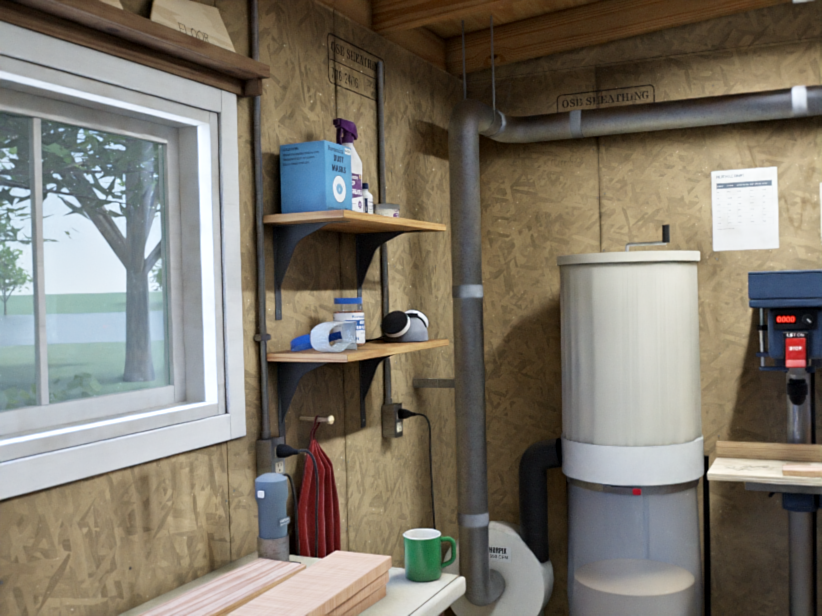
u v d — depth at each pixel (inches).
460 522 114.53
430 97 125.24
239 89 82.75
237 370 82.15
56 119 68.13
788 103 113.31
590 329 111.30
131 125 75.68
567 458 115.38
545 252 132.92
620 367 109.07
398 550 113.15
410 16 108.72
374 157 109.20
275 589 64.57
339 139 93.16
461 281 113.40
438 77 128.03
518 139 129.37
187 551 75.83
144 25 67.51
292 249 88.26
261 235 85.48
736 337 121.63
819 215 116.79
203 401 80.82
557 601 133.28
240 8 84.32
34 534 61.06
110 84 68.63
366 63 107.73
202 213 80.39
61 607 63.05
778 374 119.42
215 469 79.61
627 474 108.79
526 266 134.22
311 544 90.30
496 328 136.48
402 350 92.63
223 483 80.62
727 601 122.81
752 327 120.72
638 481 108.51
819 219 116.80
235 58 78.10
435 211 126.06
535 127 127.70
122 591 68.65
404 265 116.42
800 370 100.44
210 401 80.49
